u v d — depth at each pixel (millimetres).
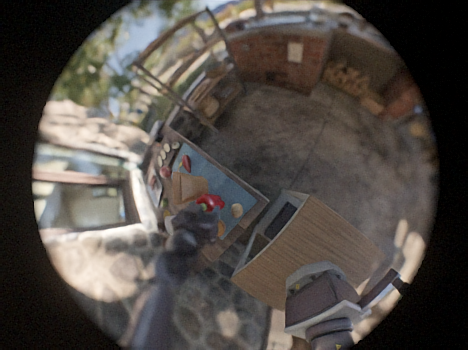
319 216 219
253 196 308
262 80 1070
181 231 121
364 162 541
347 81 454
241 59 822
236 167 1169
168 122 1004
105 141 660
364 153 540
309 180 830
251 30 378
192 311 211
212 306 282
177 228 134
